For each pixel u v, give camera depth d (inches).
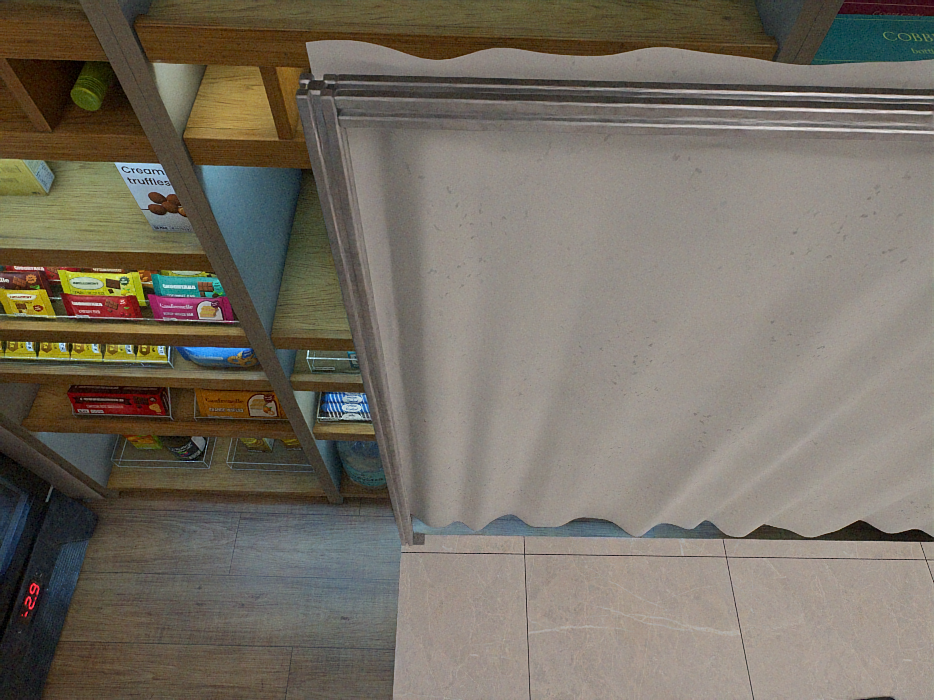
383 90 13.64
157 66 27.28
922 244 18.83
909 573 44.20
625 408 28.73
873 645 41.85
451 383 26.80
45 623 65.32
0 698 58.80
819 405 28.88
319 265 47.72
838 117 13.54
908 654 41.63
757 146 16.00
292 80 29.19
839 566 44.33
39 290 43.93
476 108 13.42
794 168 16.81
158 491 73.92
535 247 19.51
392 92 13.34
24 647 62.16
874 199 18.03
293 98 29.45
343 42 14.19
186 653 68.02
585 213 18.63
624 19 26.66
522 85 13.55
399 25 25.33
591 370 26.41
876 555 44.77
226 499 76.38
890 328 23.80
